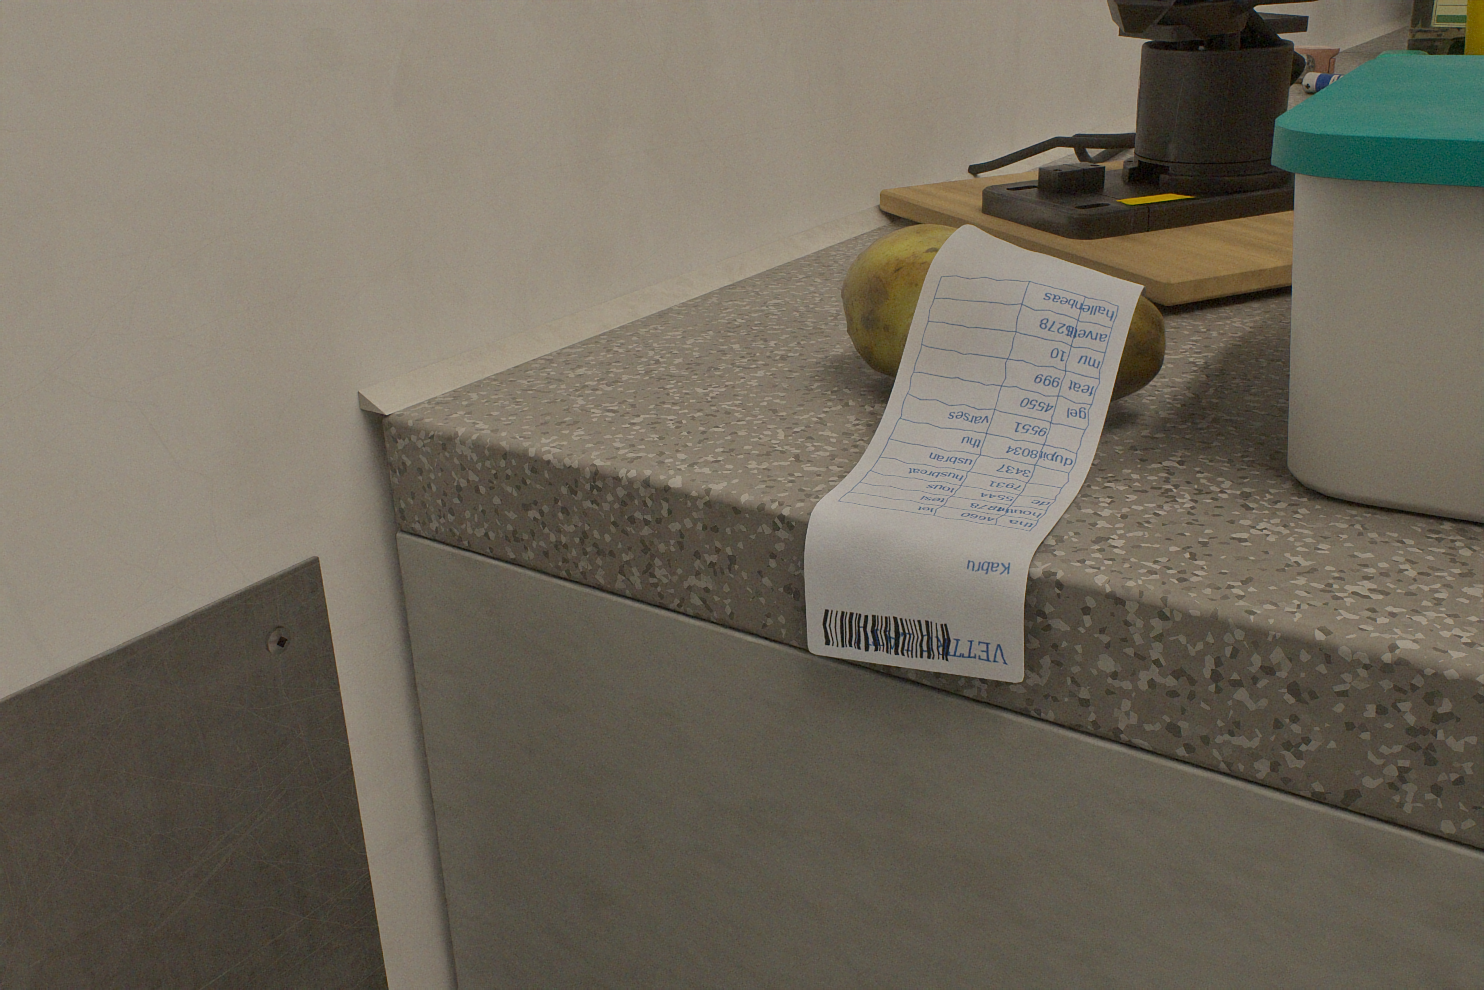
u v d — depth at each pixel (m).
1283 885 0.313
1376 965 0.306
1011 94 0.782
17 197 0.344
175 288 0.384
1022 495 0.359
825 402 0.434
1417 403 0.328
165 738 0.406
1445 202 0.308
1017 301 0.387
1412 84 0.379
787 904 0.407
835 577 0.350
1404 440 0.333
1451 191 0.306
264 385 0.414
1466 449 0.326
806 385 0.450
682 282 0.563
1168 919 0.333
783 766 0.389
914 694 0.355
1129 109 0.930
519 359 0.485
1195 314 0.509
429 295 0.460
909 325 0.411
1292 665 0.294
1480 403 0.321
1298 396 0.348
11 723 0.367
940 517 0.347
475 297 0.477
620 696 0.419
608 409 0.435
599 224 0.521
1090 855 0.340
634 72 0.521
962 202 0.640
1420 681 0.280
